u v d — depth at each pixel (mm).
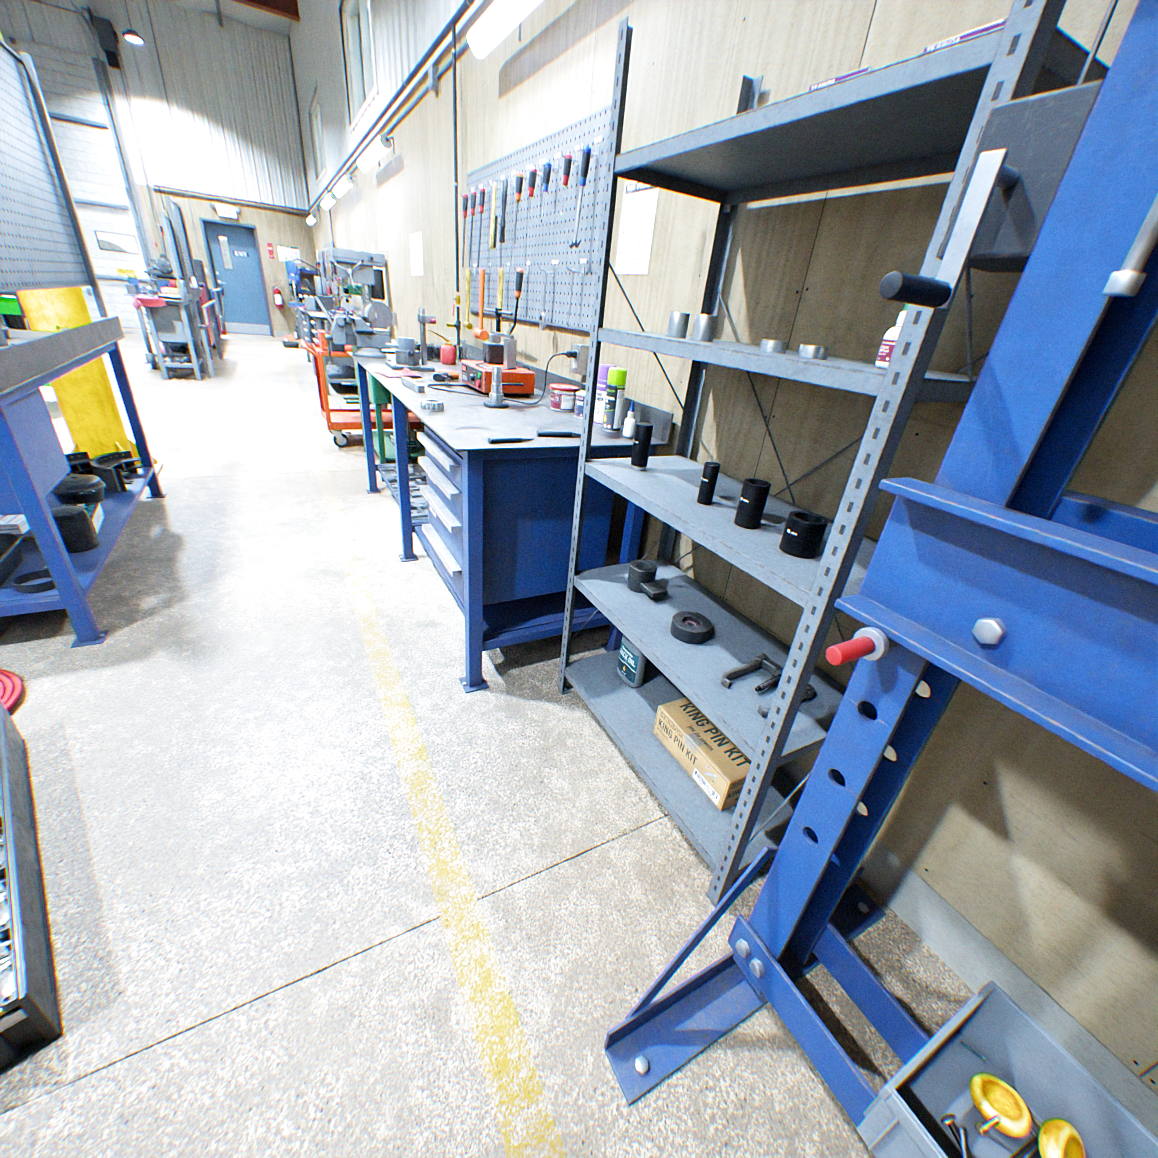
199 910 1160
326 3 6212
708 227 1519
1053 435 629
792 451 1380
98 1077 908
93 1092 891
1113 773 901
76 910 1136
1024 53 555
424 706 1803
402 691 1858
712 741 1469
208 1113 883
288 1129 876
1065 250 497
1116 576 489
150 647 1934
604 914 1240
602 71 1841
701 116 1481
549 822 1446
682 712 1565
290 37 9986
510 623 1977
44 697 1667
